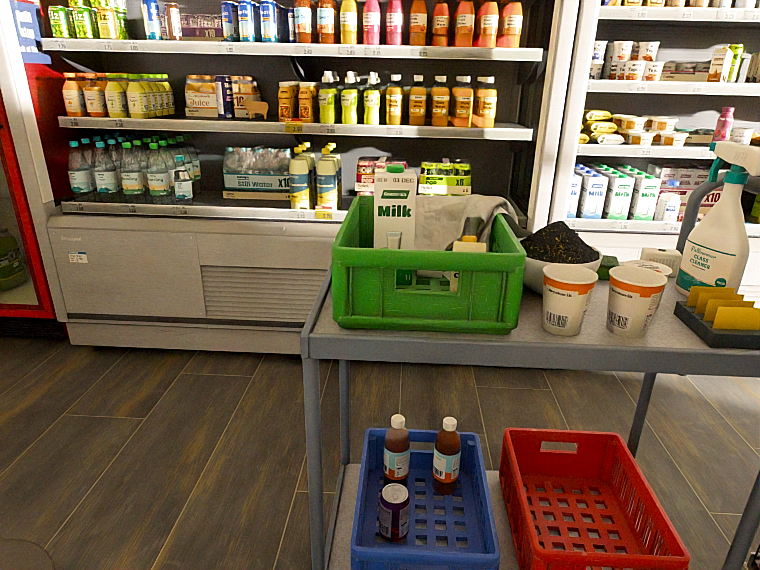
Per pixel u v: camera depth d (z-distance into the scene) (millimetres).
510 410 1930
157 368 2149
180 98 2340
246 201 2304
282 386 2046
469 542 1109
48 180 1969
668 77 2060
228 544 1357
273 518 1439
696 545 1386
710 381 2148
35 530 1385
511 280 732
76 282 2061
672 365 723
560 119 1742
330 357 745
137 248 1993
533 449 1269
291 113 2013
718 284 866
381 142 2429
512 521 1149
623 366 728
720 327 758
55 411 1866
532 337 769
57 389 1994
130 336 2177
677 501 1530
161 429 1785
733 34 2138
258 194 2340
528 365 734
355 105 1988
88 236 1984
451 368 2199
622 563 927
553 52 1674
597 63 2024
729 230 844
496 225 926
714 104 2242
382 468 1311
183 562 1305
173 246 1983
